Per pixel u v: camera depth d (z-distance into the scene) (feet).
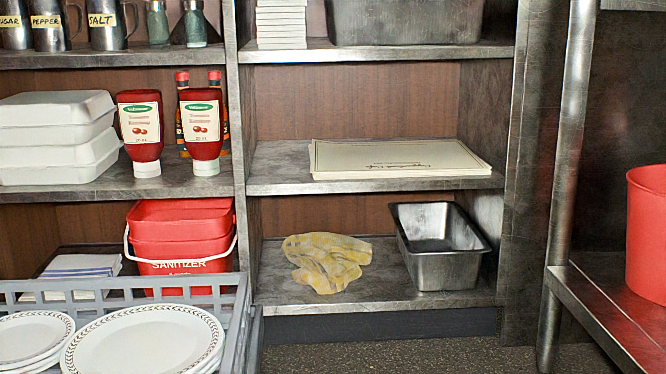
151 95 3.747
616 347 2.790
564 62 3.575
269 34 3.512
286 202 5.047
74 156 3.708
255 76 4.716
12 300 3.550
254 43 4.063
